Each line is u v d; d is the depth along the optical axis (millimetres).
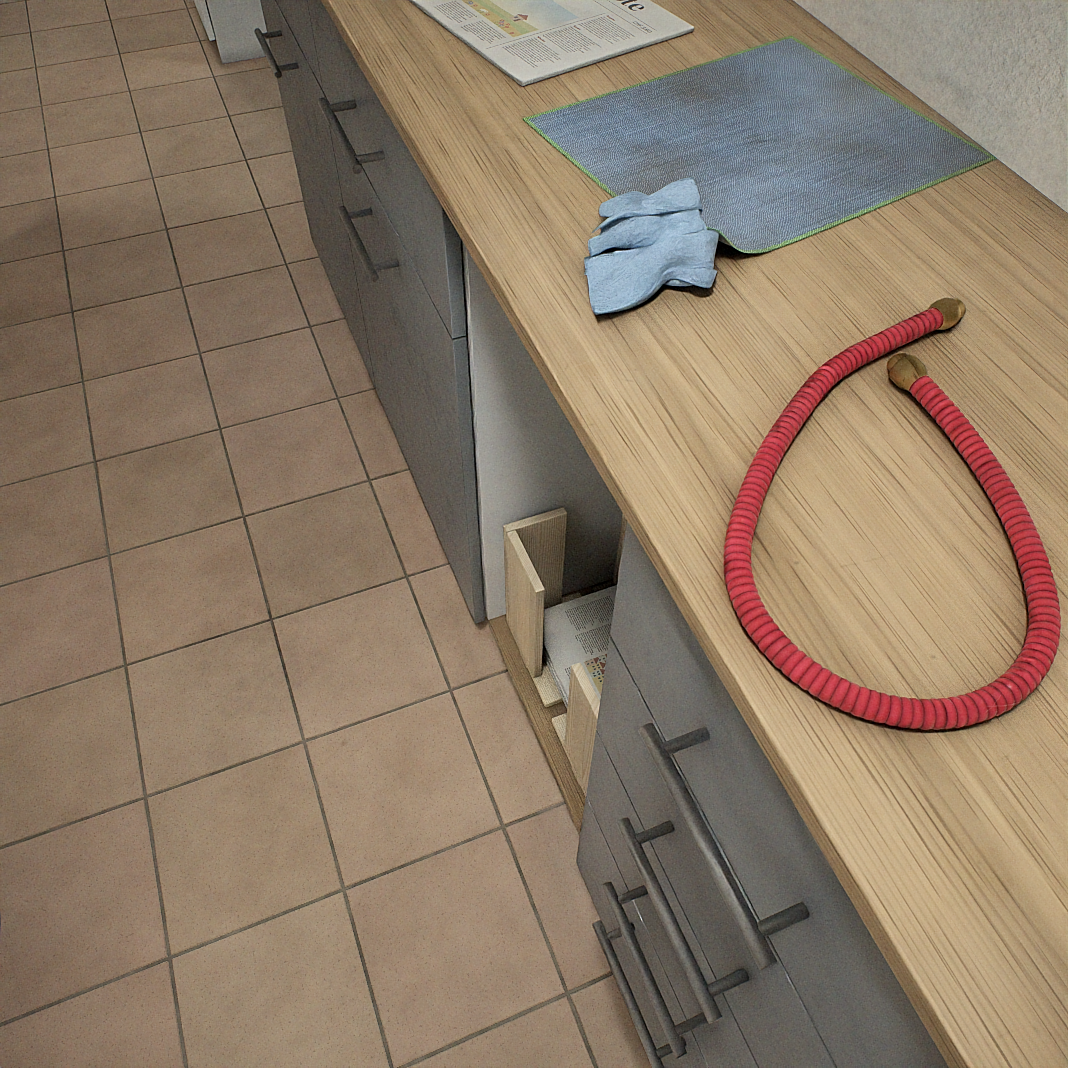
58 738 1460
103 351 2014
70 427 1874
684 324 719
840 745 504
